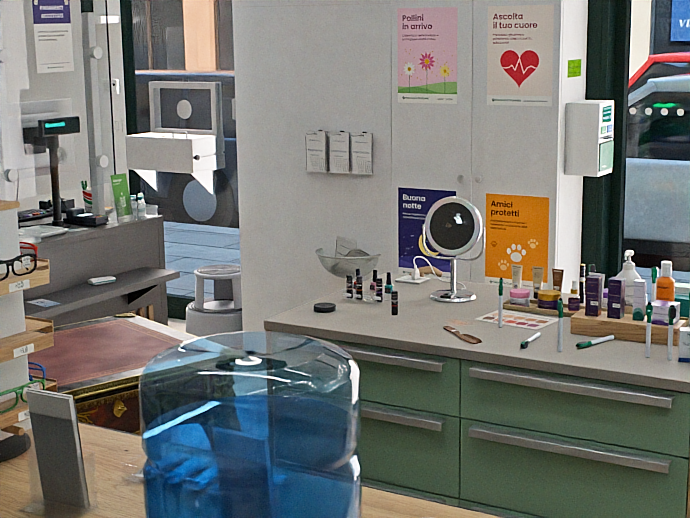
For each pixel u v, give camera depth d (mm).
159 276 4924
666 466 2852
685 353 2962
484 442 3146
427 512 1956
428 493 3270
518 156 5285
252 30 5921
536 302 3588
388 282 3749
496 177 5361
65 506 2000
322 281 5972
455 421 3182
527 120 5231
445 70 5397
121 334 3603
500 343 3165
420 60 5455
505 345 3145
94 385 3091
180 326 6916
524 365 3031
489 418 3125
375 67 5588
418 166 5562
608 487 2980
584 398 2970
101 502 2015
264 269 6153
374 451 3340
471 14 5281
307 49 5770
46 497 2019
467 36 5311
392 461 3314
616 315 3211
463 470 3196
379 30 5541
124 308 5040
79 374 3191
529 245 5334
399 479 3313
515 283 3693
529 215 5307
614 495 2975
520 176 5298
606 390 2899
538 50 5144
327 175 5841
